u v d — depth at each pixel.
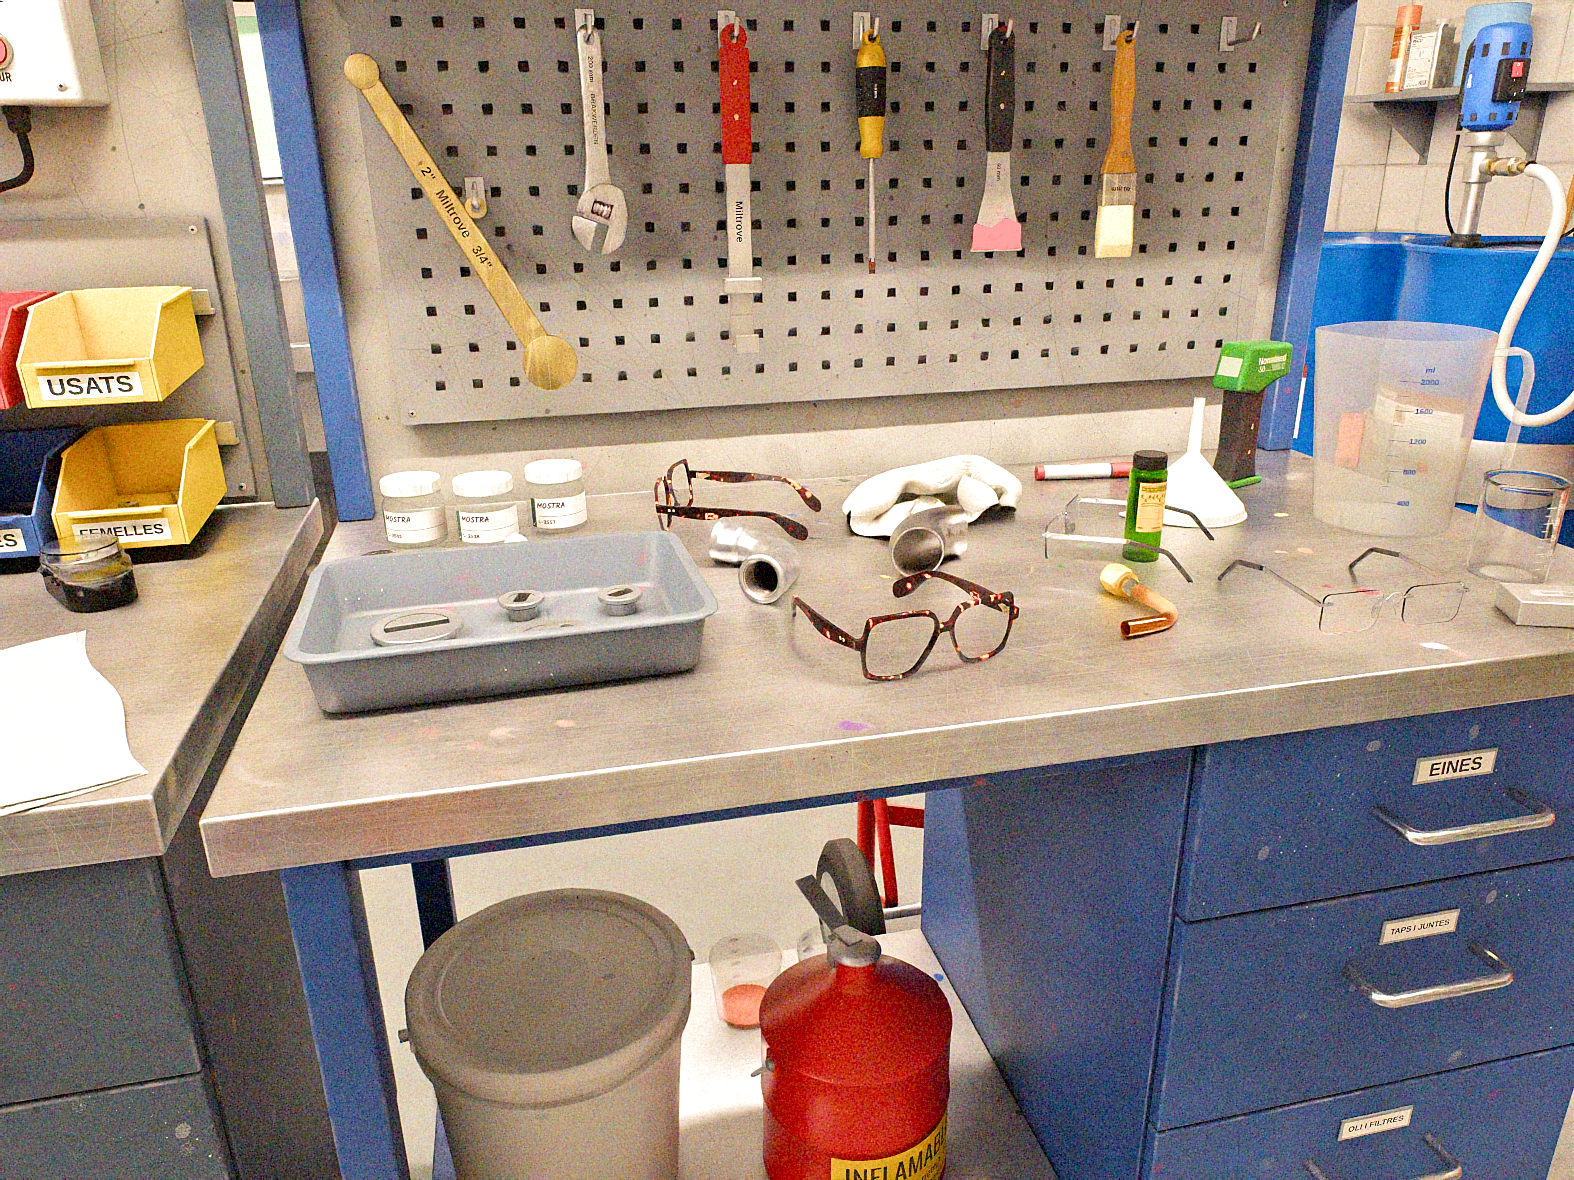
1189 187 1.297
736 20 1.079
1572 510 2.627
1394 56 3.368
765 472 1.324
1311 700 0.811
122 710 0.741
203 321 1.124
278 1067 0.927
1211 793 0.865
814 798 0.803
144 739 0.708
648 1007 1.066
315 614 0.841
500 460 1.250
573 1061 0.997
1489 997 1.022
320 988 0.761
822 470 1.340
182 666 0.812
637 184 1.162
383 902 2.041
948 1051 1.141
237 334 1.147
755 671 0.837
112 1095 0.742
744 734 0.744
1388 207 3.648
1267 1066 0.986
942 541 1.009
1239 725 0.804
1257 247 1.342
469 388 1.194
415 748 0.733
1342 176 3.621
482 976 1.113
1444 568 1.022
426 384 1.183
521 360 1.196
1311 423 3.269
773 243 1.214
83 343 1.087
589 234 1.125
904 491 1.191
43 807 0.634
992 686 0.806
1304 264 1.360
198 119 1.076
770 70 1.153
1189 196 1.301
